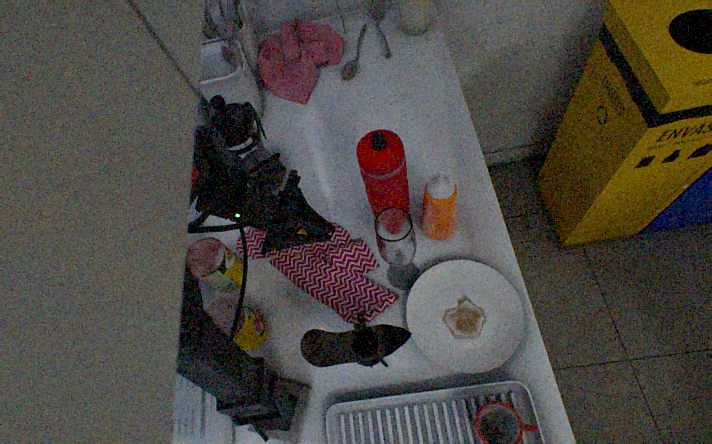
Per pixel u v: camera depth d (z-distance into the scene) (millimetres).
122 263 141
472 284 707
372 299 719
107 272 133
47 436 102
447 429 614
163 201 173
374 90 947
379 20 1038
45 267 110
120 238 142
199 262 720
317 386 688
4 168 104
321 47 984
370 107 928
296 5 1047
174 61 205
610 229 1480
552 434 597
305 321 740
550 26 1189
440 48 965
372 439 627
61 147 123
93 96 142
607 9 1004
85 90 138
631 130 1011
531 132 1634
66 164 124
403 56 977
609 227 1462
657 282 1470
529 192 1711
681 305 1424
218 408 539
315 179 871
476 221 761
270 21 1079
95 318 125
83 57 140
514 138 1658
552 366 1418
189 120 211
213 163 539
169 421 151
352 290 739
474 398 626
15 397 96
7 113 107
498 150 1721
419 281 713
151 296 154
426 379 661
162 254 166
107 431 121
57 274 114
